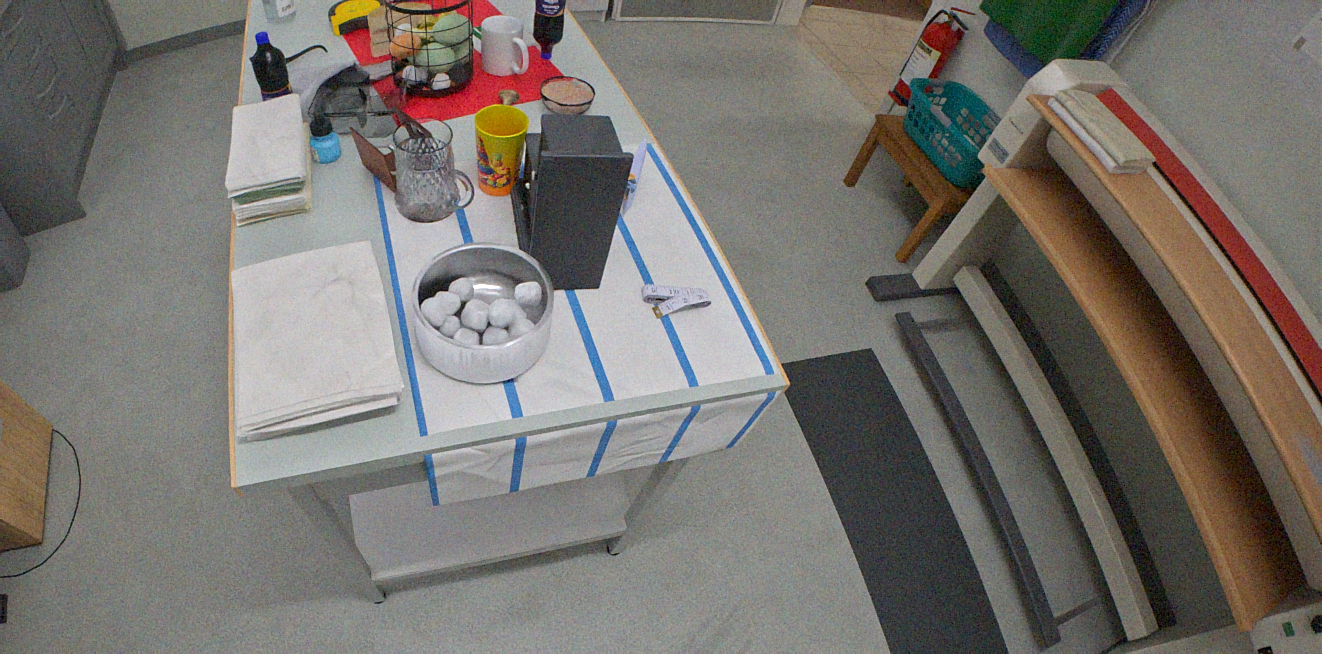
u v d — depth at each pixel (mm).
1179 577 1352
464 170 951
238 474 736
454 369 757
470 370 748
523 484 908
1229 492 917
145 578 1600
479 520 1429
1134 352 1086
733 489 1686
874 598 1539
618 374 785
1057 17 1175
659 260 867
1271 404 712
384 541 1412
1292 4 630
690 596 1565
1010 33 1408
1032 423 1769
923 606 1522
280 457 745
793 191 2209
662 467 1129
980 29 1651
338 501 1688
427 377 786
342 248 829
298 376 743
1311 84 662
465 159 965
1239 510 896
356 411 737
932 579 1552
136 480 1722
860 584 1561
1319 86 646
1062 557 1563
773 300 1967
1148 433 1436
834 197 2204
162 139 2409
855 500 1660
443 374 788
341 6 1172
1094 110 988
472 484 866
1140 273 1186
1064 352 1741
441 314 742
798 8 2750
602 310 828
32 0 1728
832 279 2014
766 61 2647
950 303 1985
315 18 1206
